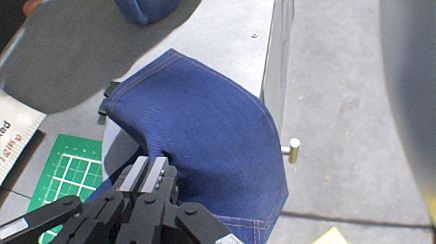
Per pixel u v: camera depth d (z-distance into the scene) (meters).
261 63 0.270
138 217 0.102
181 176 0.171
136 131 0.174
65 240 0.081
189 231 0.097
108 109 0.208
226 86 0.238
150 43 0.317
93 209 0.105
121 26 0.349
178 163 0.167
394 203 1.029
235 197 0.198
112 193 0.114
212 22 0.315
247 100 0.237
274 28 0.380
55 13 0.418
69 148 0.261
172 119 0.177
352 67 1.408
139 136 0.171
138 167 0.141
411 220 0.977
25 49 0.384
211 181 0.182
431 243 0.908
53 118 0.291
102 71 0.311
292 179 1.181
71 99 0.299
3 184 0.259
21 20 0.996
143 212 0.105
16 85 0.341
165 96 0.199
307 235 1.051
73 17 0.394
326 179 1.148
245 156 0.210
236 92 0.237
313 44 1.536
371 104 1.278
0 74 0.368
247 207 0.207
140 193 0.121
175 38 0.313
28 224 0.093
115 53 0.322
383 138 1.181
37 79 0.335
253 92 0.254
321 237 1.024
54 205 0.106
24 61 0.366
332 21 1.604
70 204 0.107
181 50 0.300
